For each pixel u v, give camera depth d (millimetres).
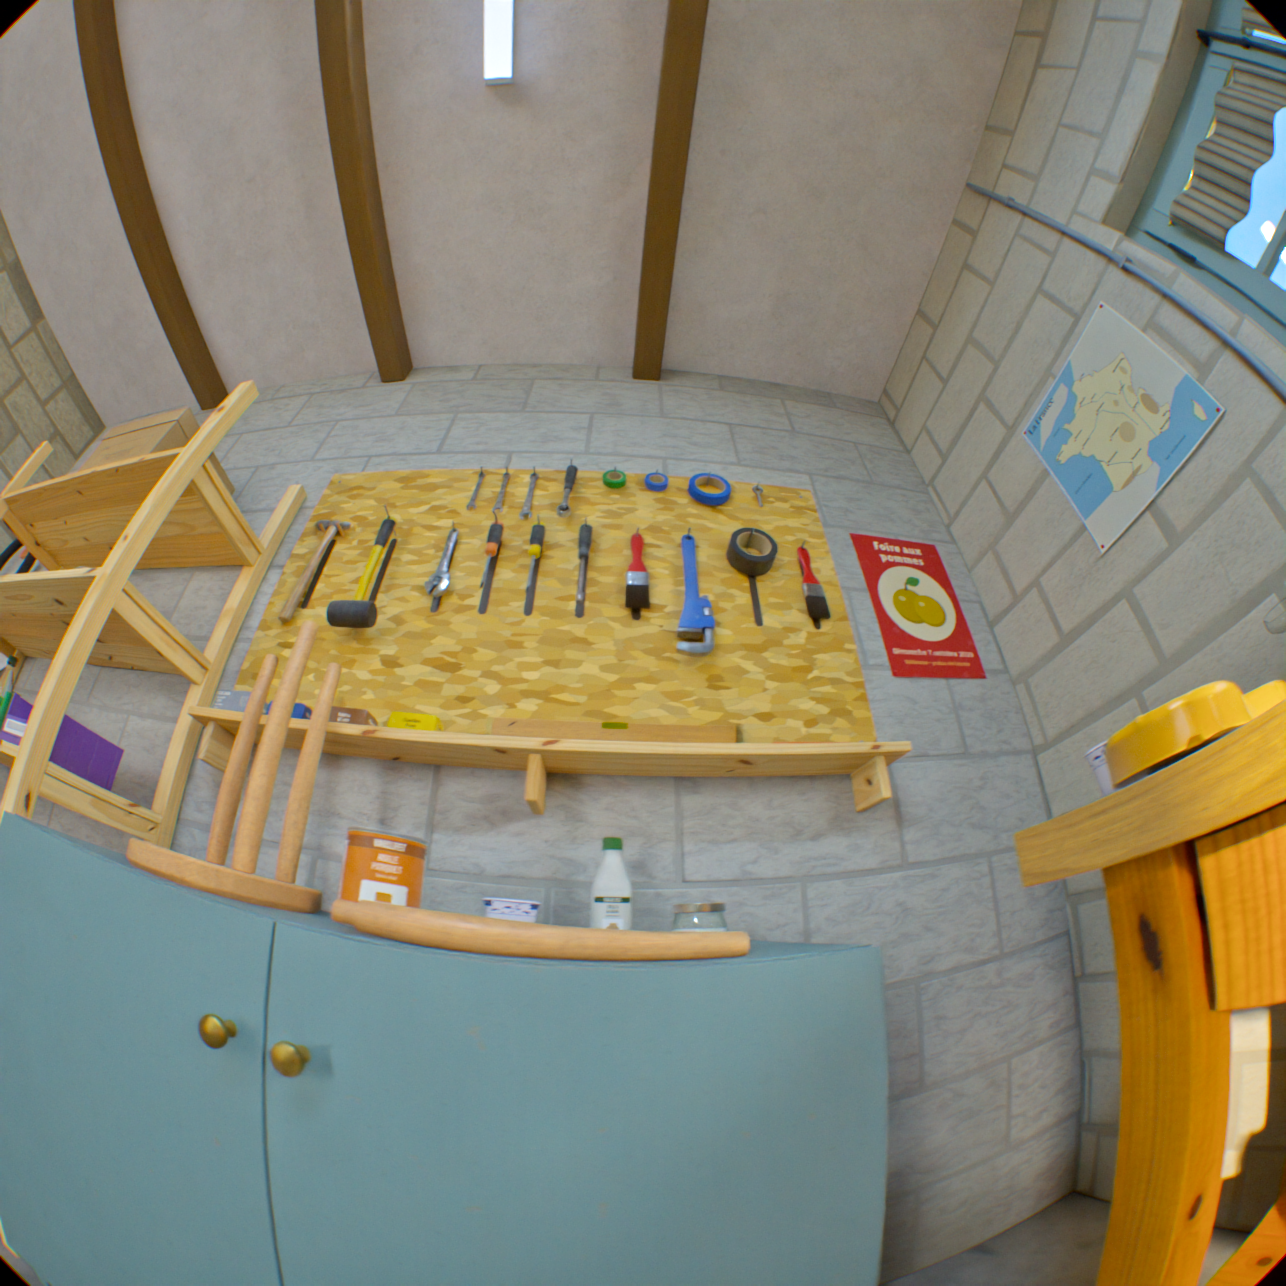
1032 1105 539
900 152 907
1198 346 435
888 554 1254
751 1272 200
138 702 834
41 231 557
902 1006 684
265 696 712
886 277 1291
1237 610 453
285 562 1084
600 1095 296
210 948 304
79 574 551
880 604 1156
